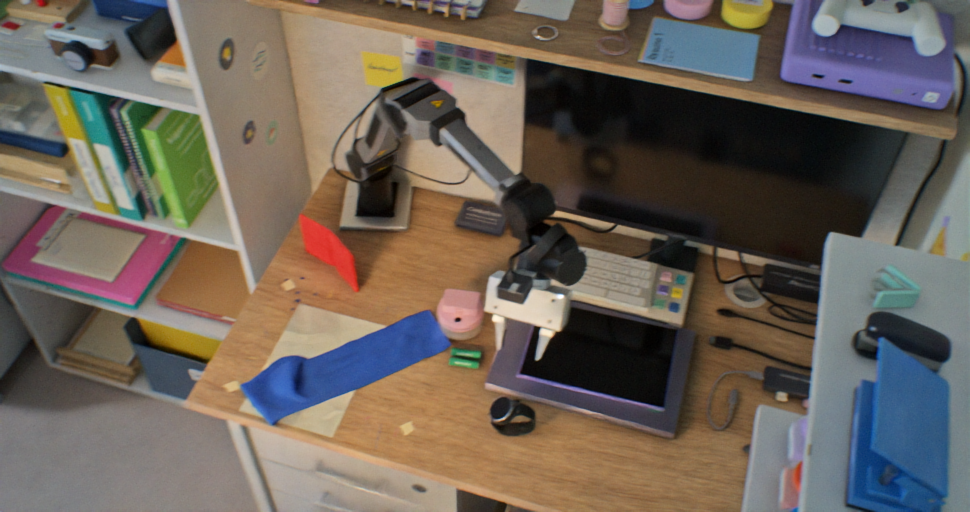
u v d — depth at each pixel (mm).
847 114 1244
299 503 1901
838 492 716
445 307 1649
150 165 1760
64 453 2365
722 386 1616
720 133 1387
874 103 1246
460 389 1614
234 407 1592
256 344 1678
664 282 1743
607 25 1356
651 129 1421
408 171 1750
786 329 1691
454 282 1770
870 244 882
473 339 1683
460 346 1673
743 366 1643
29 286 2192
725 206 1485
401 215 1869
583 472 1510
